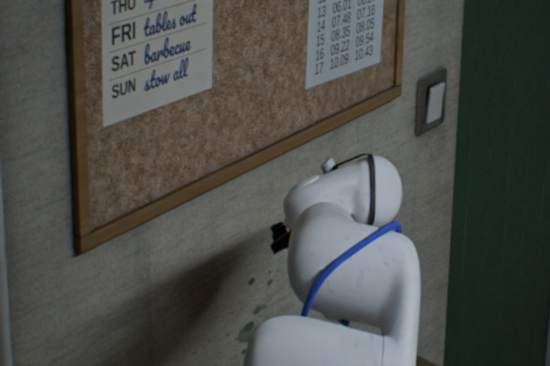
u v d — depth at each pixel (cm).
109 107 170.6
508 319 333.5
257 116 196.3
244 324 206.1
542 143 328.3
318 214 136.6
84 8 163.5
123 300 182.1
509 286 330.0
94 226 173.0
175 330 192.6
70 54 163.4
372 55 217.7
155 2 173.5
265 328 125.6
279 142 201.4
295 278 133.0
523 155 321.1
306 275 132.3
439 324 258.1
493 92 302.1
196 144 186.3
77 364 177.2
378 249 133.1
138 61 173.2
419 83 232.4
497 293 325.3
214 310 199.2
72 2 161.0
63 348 174.4
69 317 174.1
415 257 134.9
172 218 186.9
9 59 156.6
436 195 246.6
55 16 161.2
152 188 180.7
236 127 192.8
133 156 176.3
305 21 201.0
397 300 131.0
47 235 167.7
